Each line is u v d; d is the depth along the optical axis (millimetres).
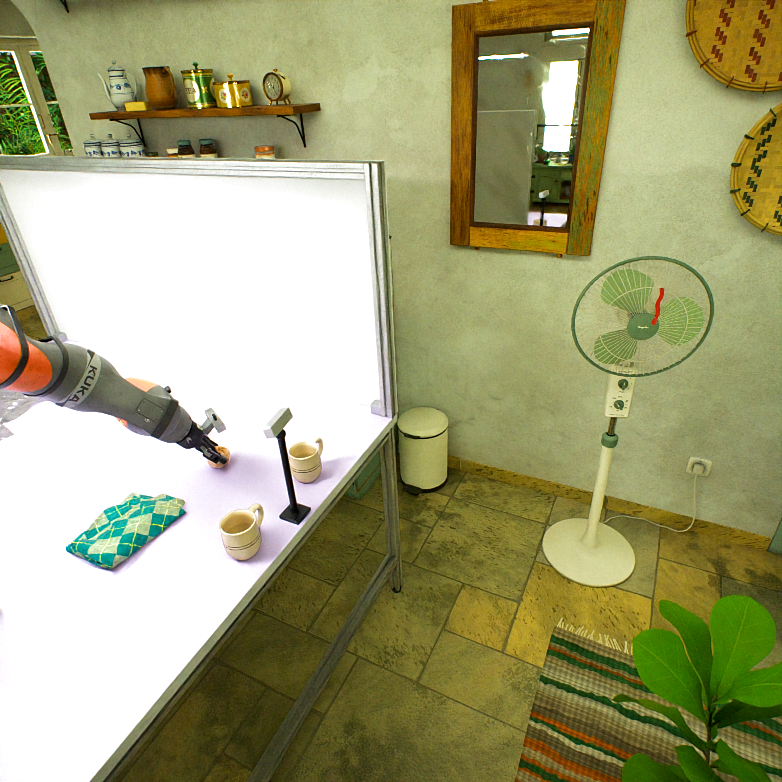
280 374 1950
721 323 1951
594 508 2181
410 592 2203
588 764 1627
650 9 1624
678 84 1679
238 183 1626
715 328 1968
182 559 1287
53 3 2611
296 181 1534
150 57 2509
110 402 1205
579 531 2383
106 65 2646
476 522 2521
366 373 1767
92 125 2879
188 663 1058
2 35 4961
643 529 2430
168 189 1760
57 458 1668
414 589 2214
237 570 1249
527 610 2102
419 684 1873
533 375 2400
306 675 1921
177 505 1429
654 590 2152
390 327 1618
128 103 2487
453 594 2183
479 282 2303
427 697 1831
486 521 2523
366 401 1828
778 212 1706
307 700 1623
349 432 1706
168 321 2084
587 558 2252
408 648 1990
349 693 1857
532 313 2261
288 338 1846
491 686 1852
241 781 1642
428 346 2581
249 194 1628
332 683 1891
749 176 1694
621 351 1749
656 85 1705
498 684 1857
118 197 1878
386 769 1649
